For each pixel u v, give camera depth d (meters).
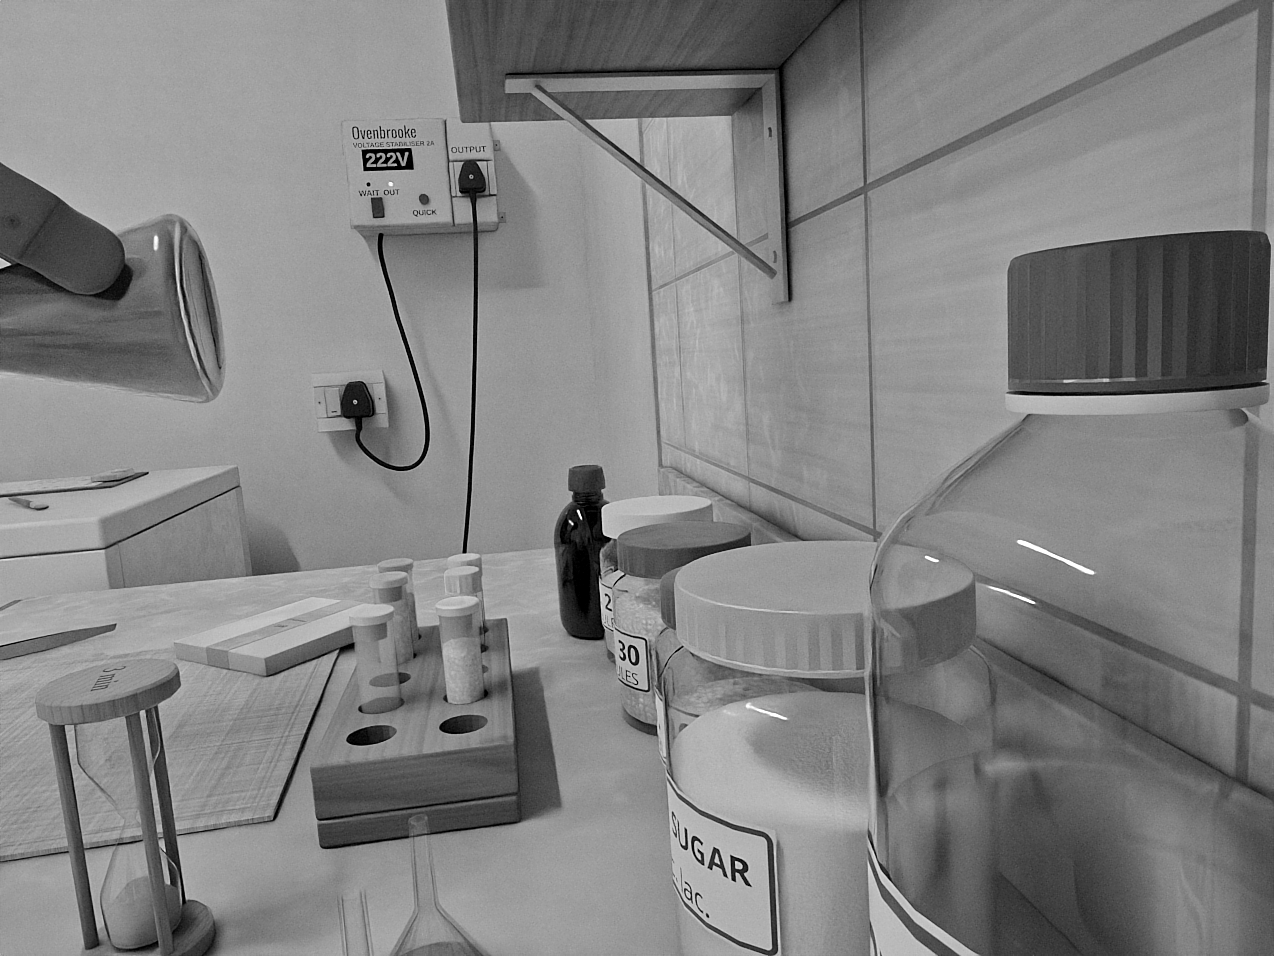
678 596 0.234
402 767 0.334
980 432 0.305
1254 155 0.189
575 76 0.451
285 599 0.721
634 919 0.280
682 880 0.234
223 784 0.387
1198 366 0.110
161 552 0.980
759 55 0.443
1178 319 0.110
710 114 0.546
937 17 0.310
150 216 1.313
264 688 0.506
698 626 0.221
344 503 1.407
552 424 1.440
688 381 0.754
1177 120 0.209
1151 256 0.110
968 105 0.296
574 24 0.386
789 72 0.457
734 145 0.564
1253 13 0.186
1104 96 0.232
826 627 0.201
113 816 0.365
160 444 1.355
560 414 1.440
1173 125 0.210
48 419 1.327
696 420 0.737
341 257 1.360
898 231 0.353
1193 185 0.206
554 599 0.667
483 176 1.269
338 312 1.370
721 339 0.636
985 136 0.288
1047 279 0.118
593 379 1.441
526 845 0.327
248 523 1.389
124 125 1.293
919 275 0.339
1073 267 0.115
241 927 0.289
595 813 0.347
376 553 1.424
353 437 1.396
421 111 1.351
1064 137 0.249
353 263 1.364
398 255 1.372
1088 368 0.115
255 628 0.586
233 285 1.342
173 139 1.305
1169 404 0.111
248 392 1.364
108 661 0.576
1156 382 0.111
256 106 1.316
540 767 0.390
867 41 0.366
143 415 1.346
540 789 0.370
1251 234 0.110
